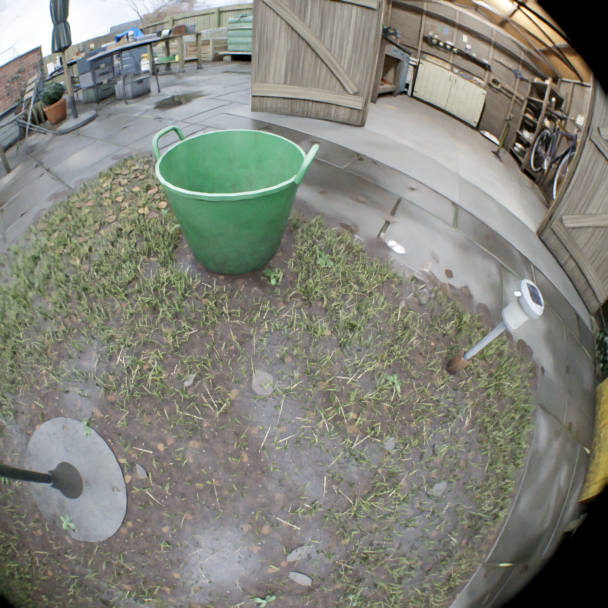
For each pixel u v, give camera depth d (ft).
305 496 1.438
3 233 3.076
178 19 15.501
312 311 2.332
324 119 5.407
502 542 0.675
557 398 1.495
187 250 2.727
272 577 1.021
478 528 0.942
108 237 2.826
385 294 2.456
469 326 2.231
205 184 2.690
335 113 5.094
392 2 6.667
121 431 1.652
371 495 1.400
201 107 5.898
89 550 0.953
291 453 1.637
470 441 1.528
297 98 4.946
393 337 2.181
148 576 0.926
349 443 1.665
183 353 2.073
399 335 2.170
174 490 1.431
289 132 4.711
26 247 2.810
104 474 1.406
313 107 5.071
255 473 1.547
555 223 2.832
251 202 1.761
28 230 3.031
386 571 0.940
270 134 2.317
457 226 3.241
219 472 1.542
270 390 1.907
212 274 2.547
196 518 1.314
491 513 0.996
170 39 9.598
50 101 6.334
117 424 1.680
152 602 0.744
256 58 4.230
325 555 1.126
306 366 2.036
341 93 4.604
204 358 2.057
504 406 1.653
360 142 4.660
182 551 1.128
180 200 1.815
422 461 1.509
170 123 5.171
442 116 8.990
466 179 4.389
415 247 2.874
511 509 0.915
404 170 4.086
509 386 1.770
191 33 9.412
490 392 1.709
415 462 1.514
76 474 1.330
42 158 4.904
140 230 2.865
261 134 2.357
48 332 2.086
